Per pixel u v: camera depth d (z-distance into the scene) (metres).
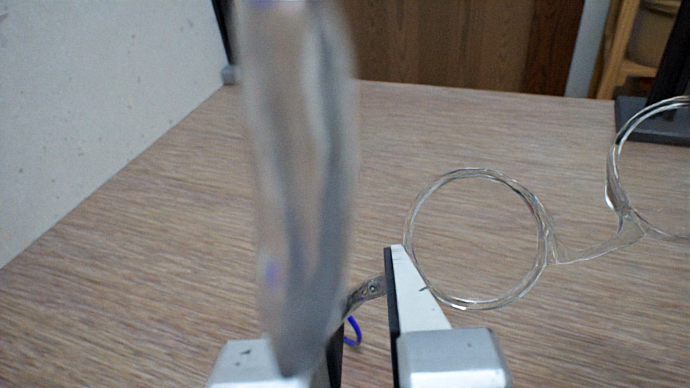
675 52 0.354
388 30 1.466
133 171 0.432
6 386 0.270
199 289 0.312
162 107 0.475
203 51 0.518
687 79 0.363
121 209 0.389
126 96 0.430
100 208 0.393
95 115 0.403
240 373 0.067
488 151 0.400
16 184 0.349
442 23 1.378
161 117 0.475
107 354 0.280
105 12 0.396
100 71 0.401
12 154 0.343
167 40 0.466
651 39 1.042
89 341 0.289
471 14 1.326
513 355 0.253
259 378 0.065
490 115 0.445
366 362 0.259
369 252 0.323
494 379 0.062
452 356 0.066
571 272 0.292
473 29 1.350
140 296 0.313
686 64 0.356
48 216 0.378
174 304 0.305
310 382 0.066
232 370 0.067
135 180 0.420
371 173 0.393
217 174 0.415
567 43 1.256
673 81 0.371
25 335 0.297
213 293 0.308
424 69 1.497
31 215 0.364
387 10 1.426
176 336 0.285
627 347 0.250
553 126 0.420
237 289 0.309
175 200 0.391
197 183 0.407
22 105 0.344
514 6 1.264
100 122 0.409
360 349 0.265
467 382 0.062
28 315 0.310
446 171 0.384
